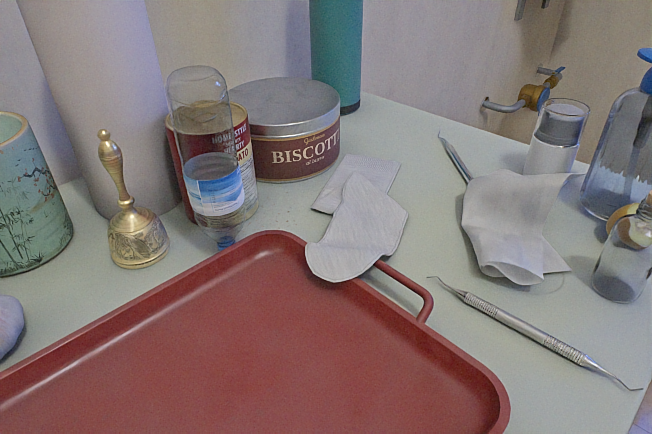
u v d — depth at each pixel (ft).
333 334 1.223
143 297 1.258
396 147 2.055
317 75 2.242
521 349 1.182
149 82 1.457
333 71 2.189
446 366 1.118
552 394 1.080
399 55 3.304
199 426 1.027
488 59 4.388
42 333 1.256
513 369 1.136
